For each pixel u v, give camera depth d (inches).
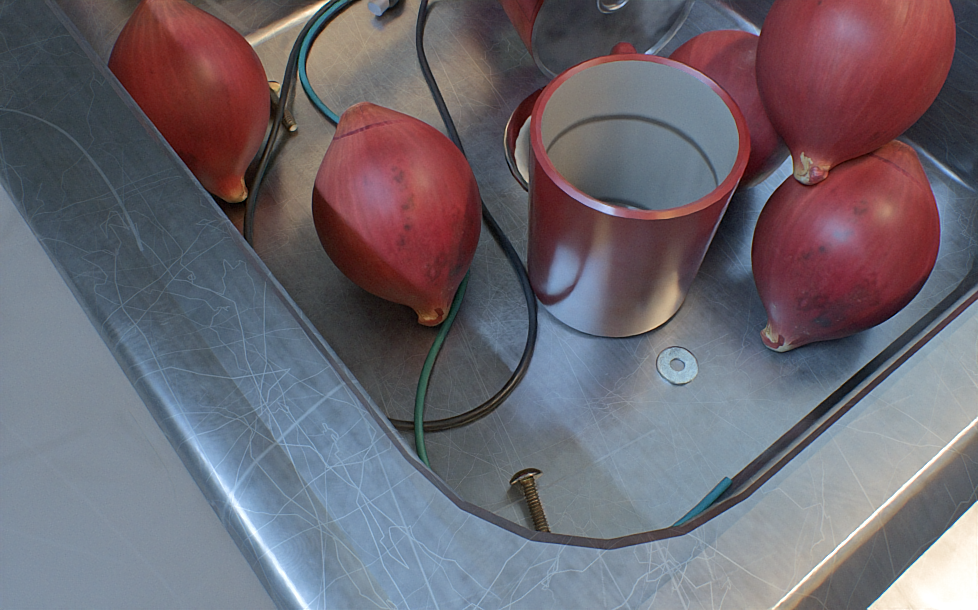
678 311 15.44
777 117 13.48
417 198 13.46
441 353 15.01
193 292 8.11
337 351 15.03
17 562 6.96
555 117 13.69
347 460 7.29
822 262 13.41
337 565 6.81
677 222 12.12
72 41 9.75
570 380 14.76
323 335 15.18
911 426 7.46
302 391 7.61
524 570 6.85
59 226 8.40
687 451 14.13
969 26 15.26
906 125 13.00
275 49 18.65
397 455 7.32
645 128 14.60
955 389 7.63
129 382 7.75
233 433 7.34
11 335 7.99
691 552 6.92
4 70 9.50
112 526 7.11
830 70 12.43
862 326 13.97
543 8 15.77
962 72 15.78
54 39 9.76
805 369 14.88
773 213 14.15
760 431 14.31
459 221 13.92
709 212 12.30
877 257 13.16
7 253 8.44
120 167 8.85
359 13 19.21
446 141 14.20
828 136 13.01
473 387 14.69
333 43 18.74
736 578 6.82
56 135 9.06
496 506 13.67
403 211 13.44
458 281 14.67
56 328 8.02
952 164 16.85
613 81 13.81
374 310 15.44
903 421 7.48
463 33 18.91
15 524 7.11
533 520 13.33
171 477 7.31
